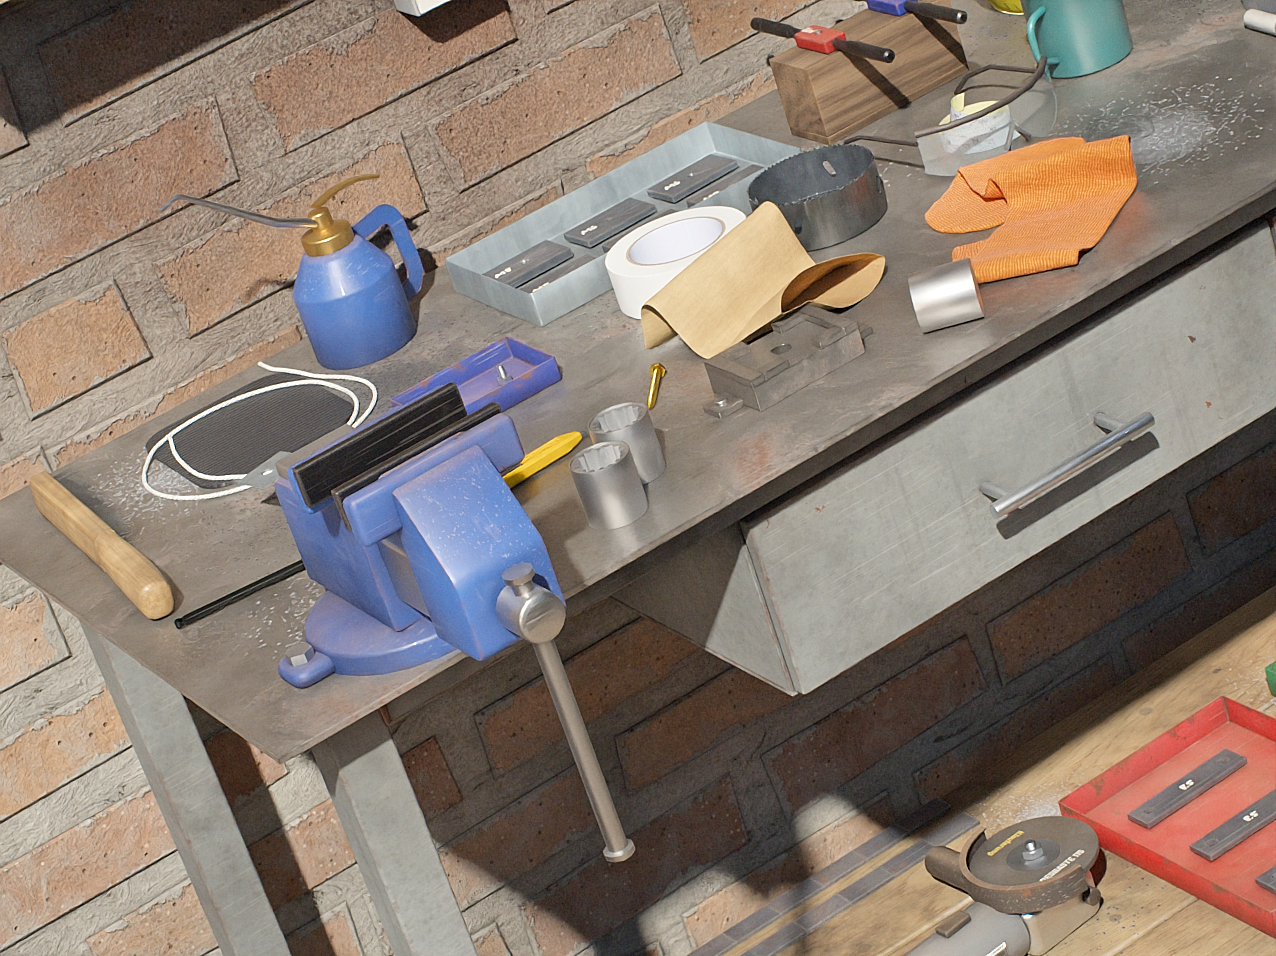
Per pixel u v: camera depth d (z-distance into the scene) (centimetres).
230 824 291.2
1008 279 262.3
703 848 330.4
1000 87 296.6
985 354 253.3
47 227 282.6
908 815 331.7
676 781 327.4
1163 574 351.4
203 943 305.3
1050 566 344.2
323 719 234.2
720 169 296.9
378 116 295.6
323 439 244.5
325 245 283.1
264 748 233.2
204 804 289.6
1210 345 270.5
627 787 324.4
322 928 311.1
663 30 307.3
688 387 262.8
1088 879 307.0
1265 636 341.0
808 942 319.0
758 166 294.2
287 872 307.9
